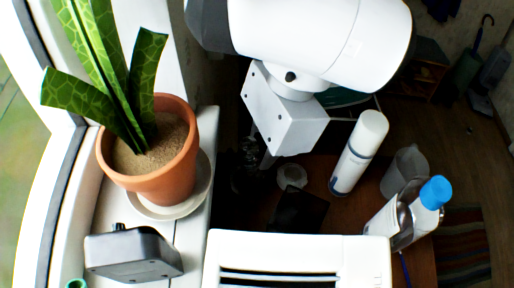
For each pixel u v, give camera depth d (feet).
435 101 6.157
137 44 0.604
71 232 0.824
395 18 0.499
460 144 5.513
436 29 5.352
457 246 4.087
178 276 0.903
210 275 0.547
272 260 0.572
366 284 0.535
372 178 1.769
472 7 4.472
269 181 1.746
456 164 5.181
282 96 1.045
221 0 0.448
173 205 1.052
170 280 0.927
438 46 5.349
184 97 1.195
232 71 3.207
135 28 0.867
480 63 5.111
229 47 0.578
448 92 6.002
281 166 1.746
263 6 0.469
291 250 0.585
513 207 4.474
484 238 4.102
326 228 1.576
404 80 6.326
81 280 0.461
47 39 0.658
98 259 0.619
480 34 4.897
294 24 0.501
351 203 1.667
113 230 0.702
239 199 1.672
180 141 0.912
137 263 0.647
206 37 0.543
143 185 0.764
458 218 4.417
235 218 1.603
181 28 1.007
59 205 0.839
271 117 1.086
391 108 6.025
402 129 5.677
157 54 0.642
